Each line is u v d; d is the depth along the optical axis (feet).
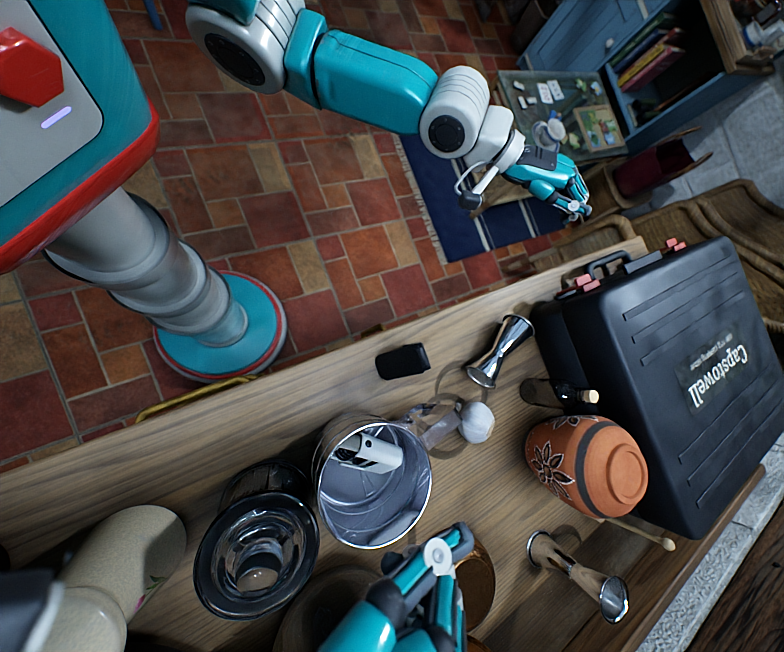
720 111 4.983
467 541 0.382
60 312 3.059
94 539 0.713
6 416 2.814
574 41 5.269
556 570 1.213
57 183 0.609
